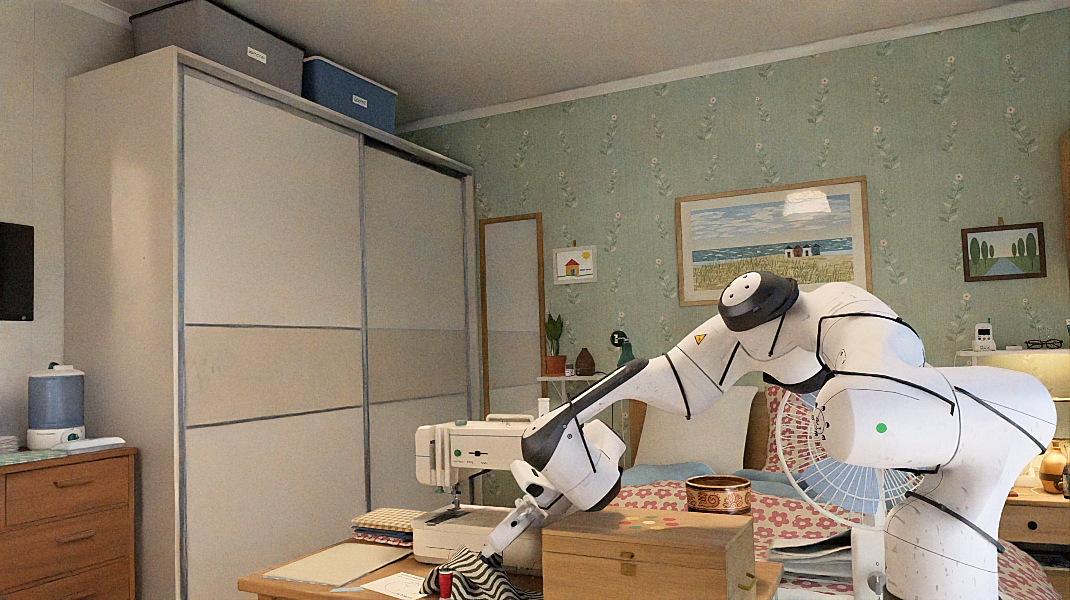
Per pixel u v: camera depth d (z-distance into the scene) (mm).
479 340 4217
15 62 2568
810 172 3457
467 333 4213
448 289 4049
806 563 1631
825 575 1622
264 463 2753
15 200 2548
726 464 3211
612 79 3842
